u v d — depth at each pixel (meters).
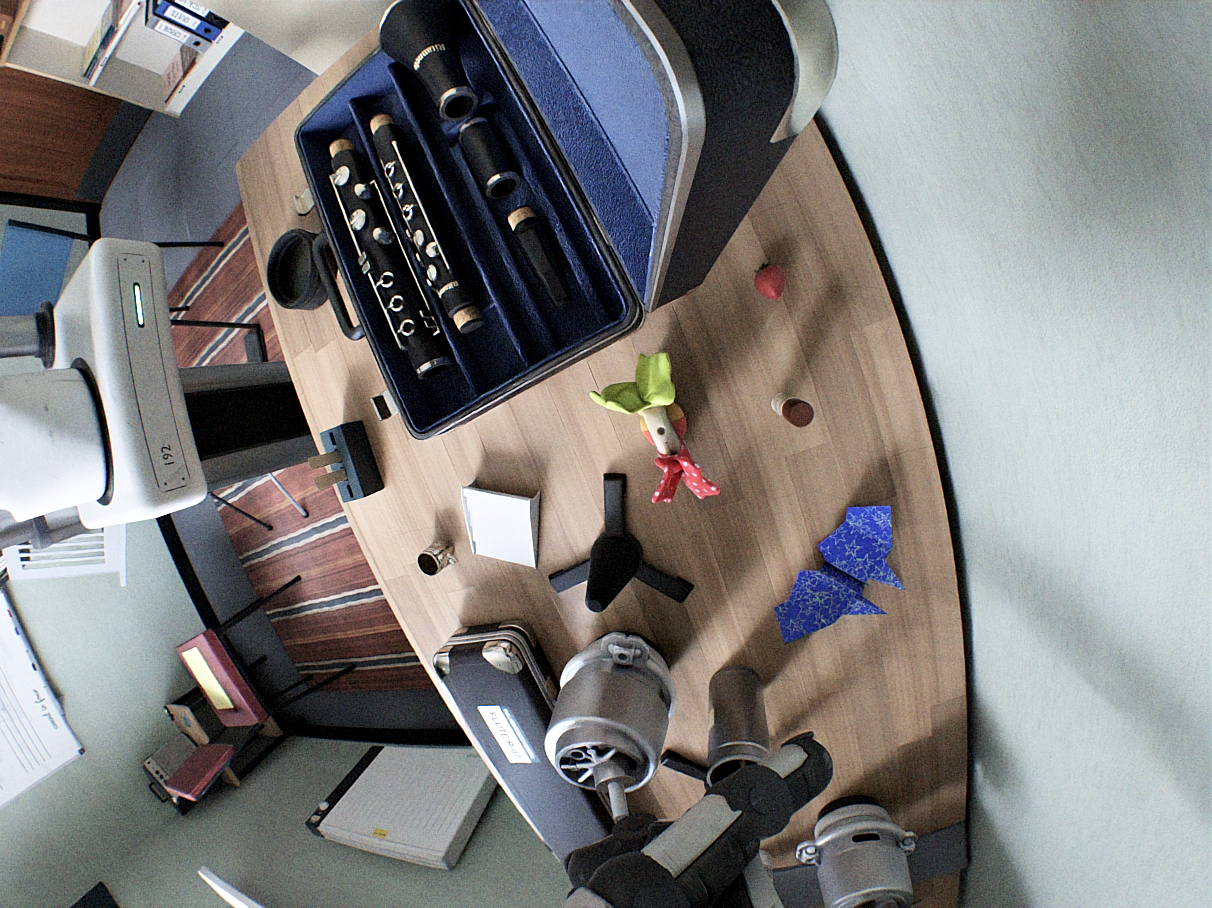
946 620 0.321
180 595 1.779
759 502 0.343
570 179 0.278
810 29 0.059
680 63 0.062
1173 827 0.075
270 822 1.167
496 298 0.325
